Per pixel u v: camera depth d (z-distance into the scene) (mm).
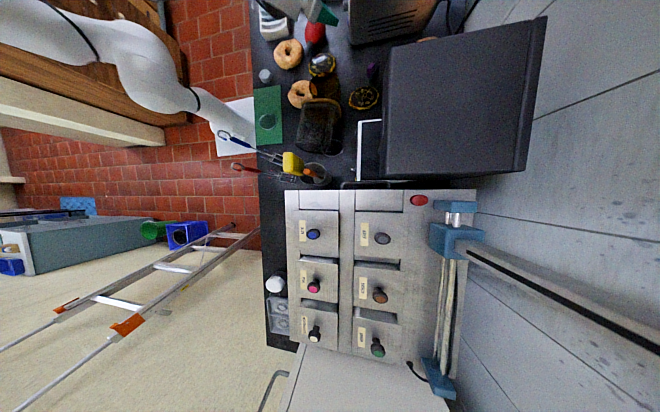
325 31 412
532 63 151
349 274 292
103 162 1961
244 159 1481
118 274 1125
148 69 351
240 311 771
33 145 2283
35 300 856
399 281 246
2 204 2473
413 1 299
